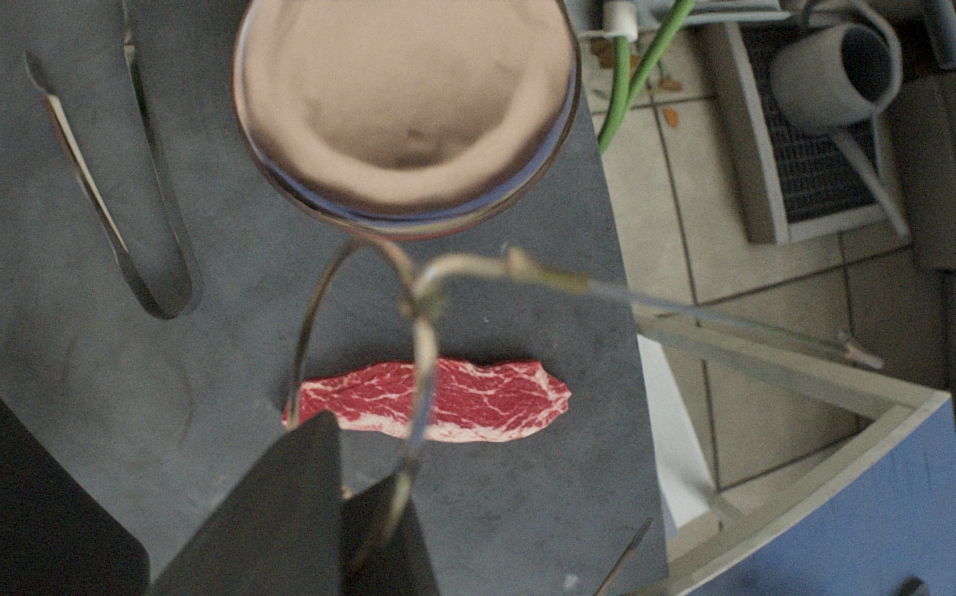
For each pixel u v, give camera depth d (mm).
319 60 199
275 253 308
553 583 332
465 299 318
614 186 1181
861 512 344
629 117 1177
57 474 220
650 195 1189
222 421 309
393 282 315
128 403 304
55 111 284
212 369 308
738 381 1231
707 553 360
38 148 290
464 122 205
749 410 1238
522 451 326
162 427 306
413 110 203
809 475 377
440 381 307
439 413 308
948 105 1038
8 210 290
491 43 204
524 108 206
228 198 304
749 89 1085
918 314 1279
